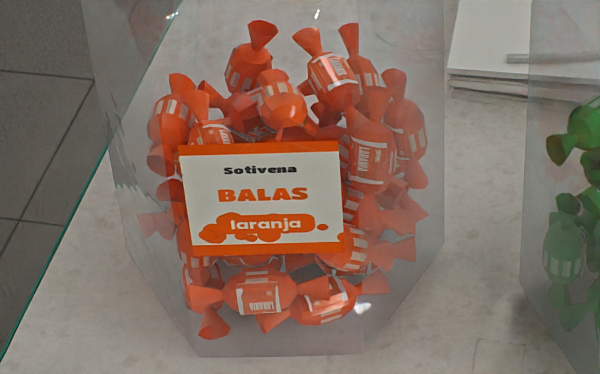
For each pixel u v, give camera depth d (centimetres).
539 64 65.7
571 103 66.7
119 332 58.4
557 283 56.3
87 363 57.3
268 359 57.0
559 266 55.3
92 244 62.2
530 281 59.2
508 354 56.4
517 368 55.9
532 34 67.5
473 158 64.8
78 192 229.3
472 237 61.2
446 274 59.7
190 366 56.9
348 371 56.3
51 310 59.5
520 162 64.4
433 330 57.6
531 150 64.9
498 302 58.4
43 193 229.6
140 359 57.3
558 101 66.8
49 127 241.3
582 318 55.8
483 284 59.2
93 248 62.0
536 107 66.9
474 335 57.3
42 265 218.0
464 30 67.9
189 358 57.2
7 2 268.4
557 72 65.2
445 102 67.7
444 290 59.1
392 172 54.2
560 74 65.1
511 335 57.1
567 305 57.2
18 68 253.5
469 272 59.7
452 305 58.5
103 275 60.8
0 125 242.5
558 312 57.9
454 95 67.8
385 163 53.8
